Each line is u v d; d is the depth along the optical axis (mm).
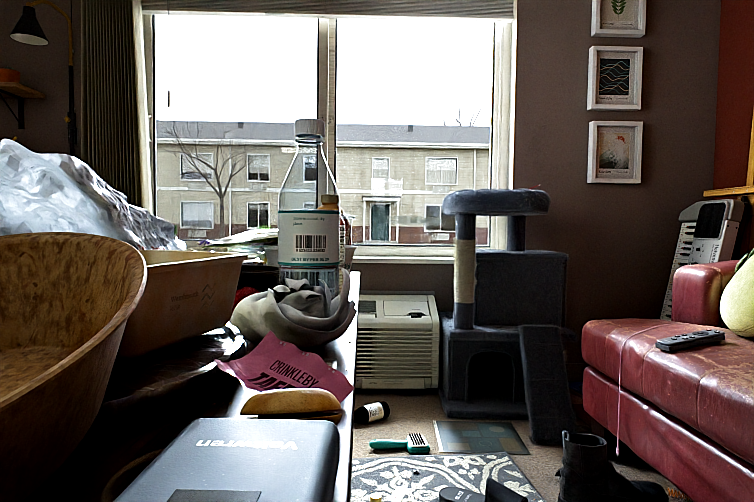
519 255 2009
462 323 1937
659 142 2382
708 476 1058
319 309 411
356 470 1481
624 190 2388
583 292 2406
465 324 1935
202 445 183
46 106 2306
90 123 2256
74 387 165
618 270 2405
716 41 2366
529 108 2359
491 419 1913
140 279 215
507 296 2021
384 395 2170
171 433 246
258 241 677
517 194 1819
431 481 1425
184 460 171
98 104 2235
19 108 2299
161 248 493
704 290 1517
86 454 223
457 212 1915
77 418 179
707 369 1090
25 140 2311
